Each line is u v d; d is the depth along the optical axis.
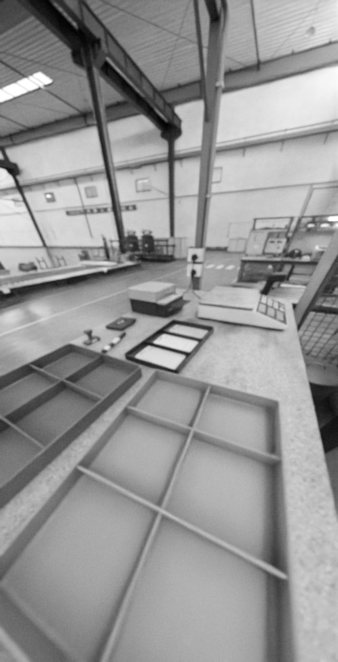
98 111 8.009
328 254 0.918
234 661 0.151
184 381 0.416
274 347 0.584
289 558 0.175
